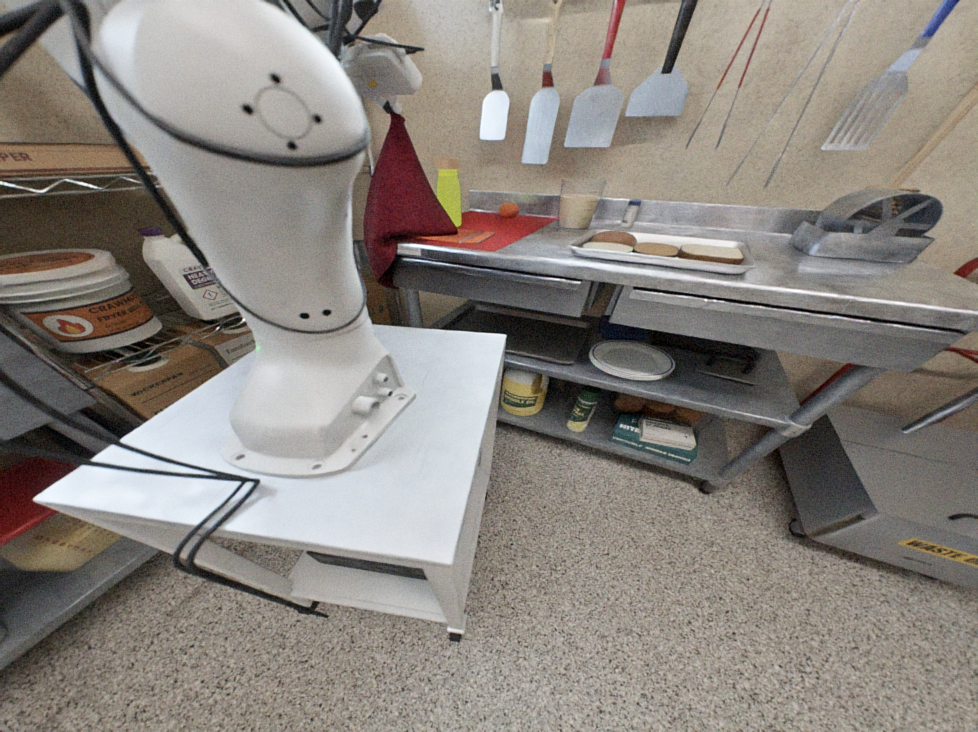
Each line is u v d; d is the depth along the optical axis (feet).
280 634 2.523
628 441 3.584
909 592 2.825
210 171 0.521
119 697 2.224
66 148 2.087
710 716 2.186
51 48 0.617
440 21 2.944
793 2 2.204
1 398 1.522
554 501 3.513
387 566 2.114
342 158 0.566
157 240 2.642
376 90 1.963
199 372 3.175
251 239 0.716
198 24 0.413
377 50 1.714
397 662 2.395
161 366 2.914
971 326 1.624
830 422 3.183
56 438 3.423
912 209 2.082
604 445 3.668
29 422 1.629
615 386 2.988
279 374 1.044
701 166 2.956
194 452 1.141
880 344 1.901
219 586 2.792
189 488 1.021
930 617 2.673
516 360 3.296
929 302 1.659
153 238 2.624
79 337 2.517
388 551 0.869
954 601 2.772
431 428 1.254
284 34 0.458
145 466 1.088
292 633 2.529
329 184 0.608
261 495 1.004
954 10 2.013
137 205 3.491
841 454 2.905
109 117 0.592
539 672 2.359
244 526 0.921
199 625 2.563
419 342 1.811
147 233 2.581
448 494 1.015
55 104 2.821
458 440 1.204
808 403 2.458
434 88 3.313
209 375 3.270
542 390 3.810
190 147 0.487
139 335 2.776
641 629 2.580
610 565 2.976
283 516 0.948
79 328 2.474
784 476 3.826
